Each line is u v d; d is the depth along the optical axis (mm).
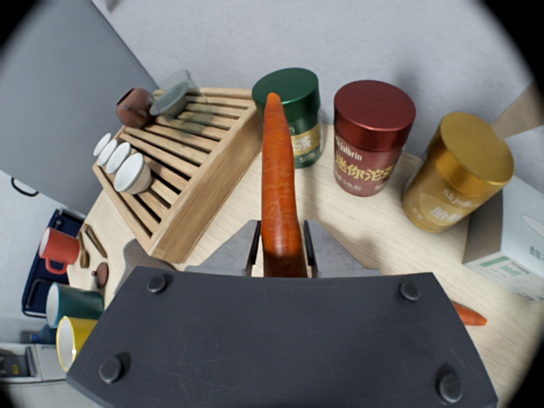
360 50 149
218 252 90
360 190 197
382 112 123
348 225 203
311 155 229
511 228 87
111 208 375
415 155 216
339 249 87
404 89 154
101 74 326
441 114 144
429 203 138
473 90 97
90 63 289
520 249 78
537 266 64
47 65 209
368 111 127
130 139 353
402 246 174
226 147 223
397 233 181
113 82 362
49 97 250
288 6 143
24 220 717
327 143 253
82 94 314
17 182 622
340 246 89
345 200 215
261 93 175
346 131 142
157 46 302
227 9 175
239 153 247
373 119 123
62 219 879
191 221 230
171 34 255
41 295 835
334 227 207
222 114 267
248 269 86
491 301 112
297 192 239
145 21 239
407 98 120
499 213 99
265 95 172
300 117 175
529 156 83
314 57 190
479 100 99
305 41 176
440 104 136
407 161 204
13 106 186
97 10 223
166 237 207
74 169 379
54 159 322
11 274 678
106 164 292
